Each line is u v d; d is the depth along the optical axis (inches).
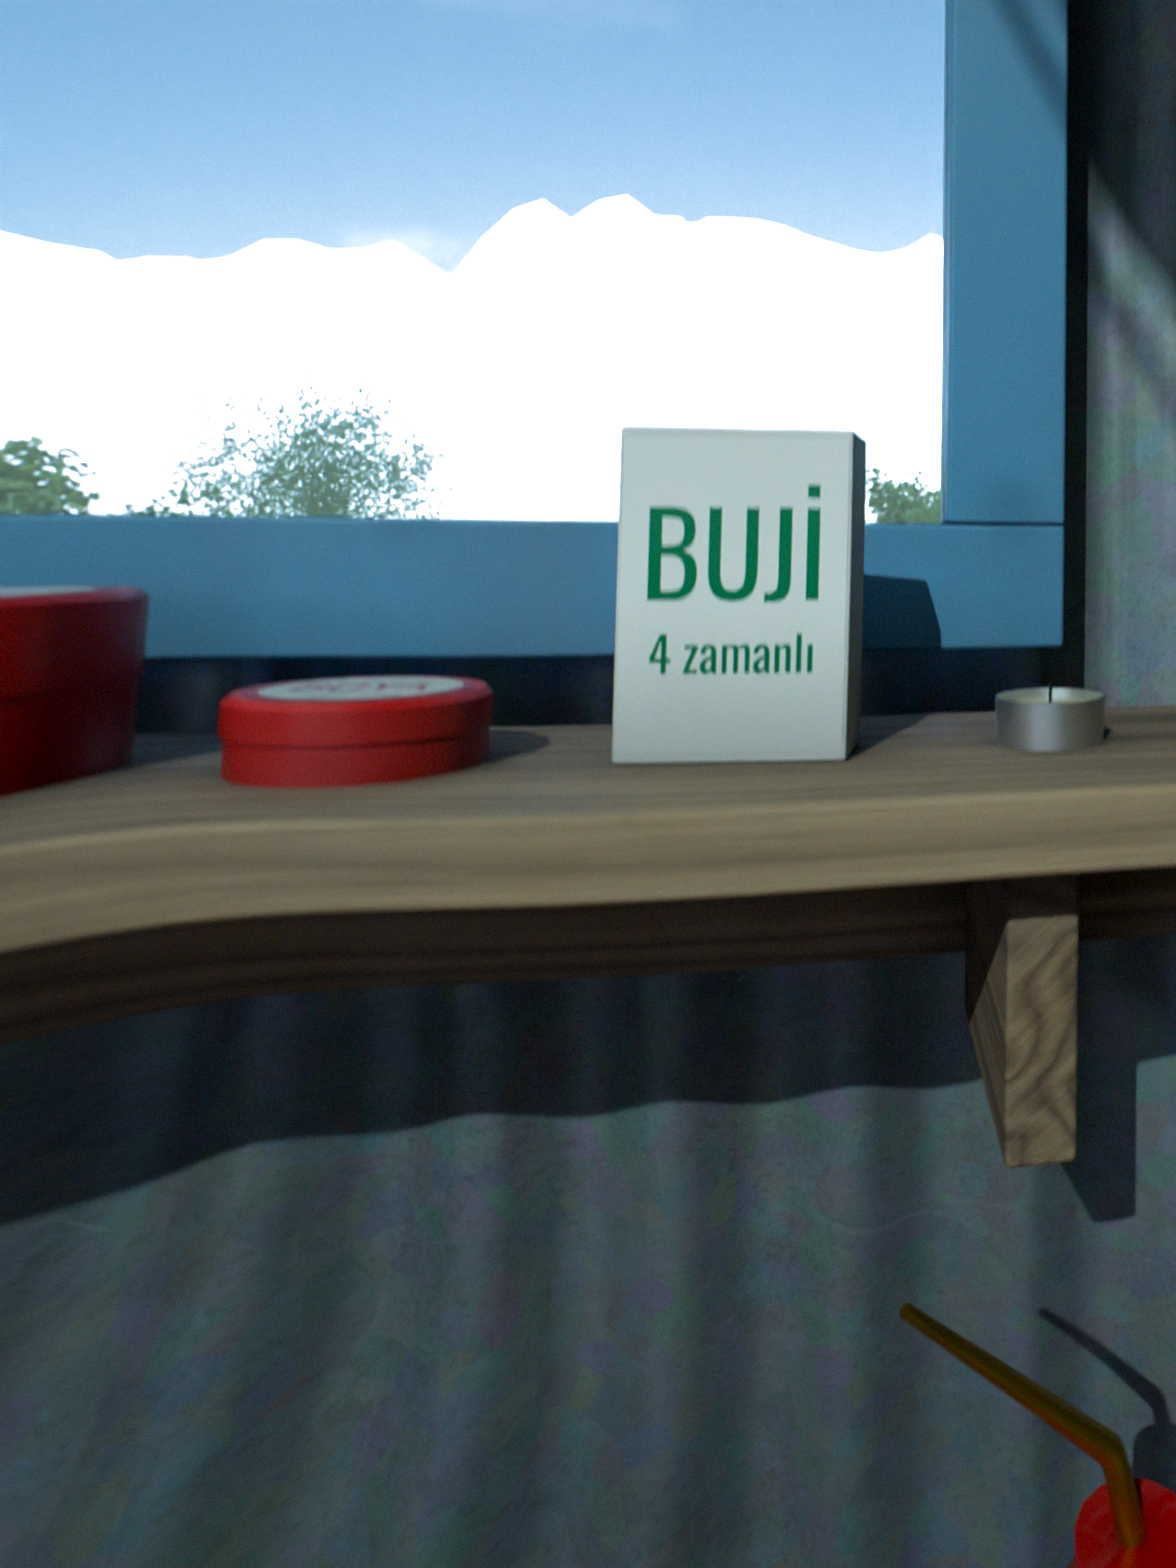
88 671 12.03
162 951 14.82
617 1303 18.21
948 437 17.90
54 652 11.74
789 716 13.42
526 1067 17.93
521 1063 17.87
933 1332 11.49
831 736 13.45
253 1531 17.19
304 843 10.17
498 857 10.57
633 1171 18.20
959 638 17.74
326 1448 17.48
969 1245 19.64
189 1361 16.63
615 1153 18.36
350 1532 17.46
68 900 9.77
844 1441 18.55
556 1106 18.24
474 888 10.51
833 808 11.34
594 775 12.62
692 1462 18.10
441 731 12.41
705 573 13.40
